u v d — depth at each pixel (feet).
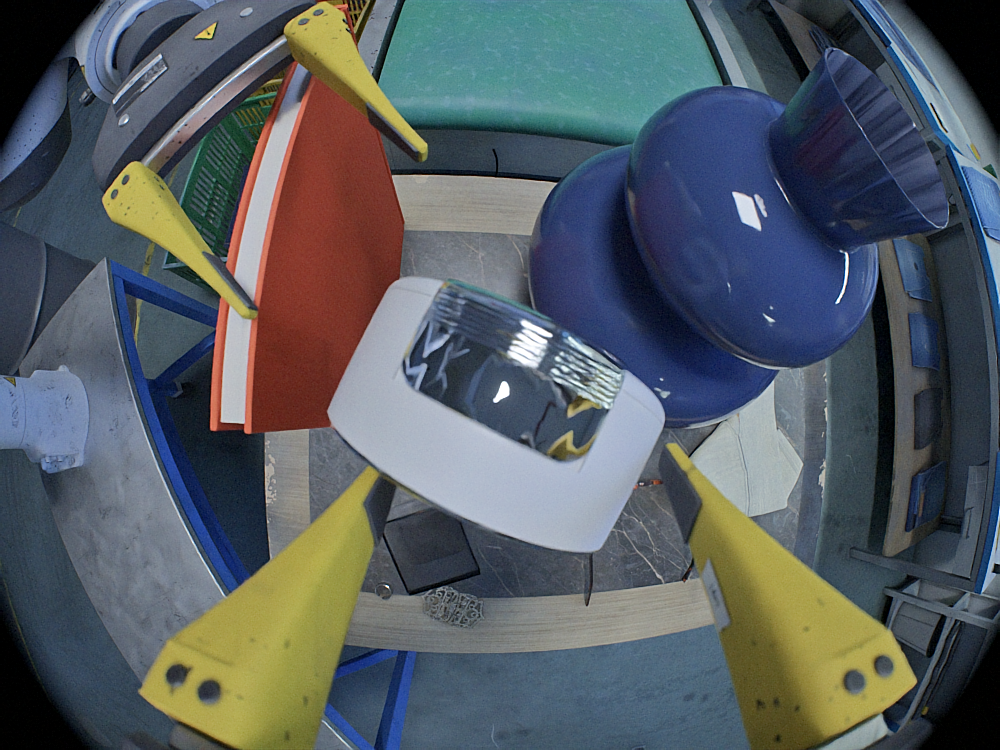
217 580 1.422
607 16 1.726
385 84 1.549
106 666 3.005
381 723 1.890
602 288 0.911
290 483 1.385
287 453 1.393
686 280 0.628
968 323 3.621
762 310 0.566
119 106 0.268
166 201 0.333
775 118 0.522
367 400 0.309
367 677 3.573
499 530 0.279
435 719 3.592
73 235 3.503
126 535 1.356
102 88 0.290
